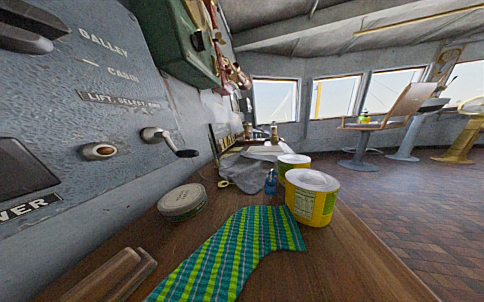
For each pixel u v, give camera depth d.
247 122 1.590
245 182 0.304
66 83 0.090
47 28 0.071
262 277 0.121
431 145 2.089
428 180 1.236
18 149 0.068
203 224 0.194
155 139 0.152
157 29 0.249
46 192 0.079
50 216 0.080
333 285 0.111
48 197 0.079
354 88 1.893
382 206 0.957
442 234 0.711
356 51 1.655
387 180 1.302
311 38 1.292
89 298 0.099
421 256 0.615
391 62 1.691
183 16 0.258
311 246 0.146
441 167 1.469
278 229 0.169
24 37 0.070
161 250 0.158
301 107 2.004
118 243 0.174
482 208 0.858
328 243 0.148
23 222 0.071
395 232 0.747
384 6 0.879
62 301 0.092
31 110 0.076
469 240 0.667
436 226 0.761
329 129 2.079
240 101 1.302
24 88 0.074
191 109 0.428
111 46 0.120
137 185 0.233
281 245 0.147
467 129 1.448
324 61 1.724
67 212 0.150
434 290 0.499
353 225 0.169
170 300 0.109
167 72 0.320
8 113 0.069
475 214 0.817
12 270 0.116
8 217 0.067
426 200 0.977
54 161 0.083
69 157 0.089
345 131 2.080
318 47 1.474
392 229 0.767
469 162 1.491
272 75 1.554
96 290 0.103
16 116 0.071
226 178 0.346
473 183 1.129
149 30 0.252
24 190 0.069
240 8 0.880
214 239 0.163
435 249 0.640
